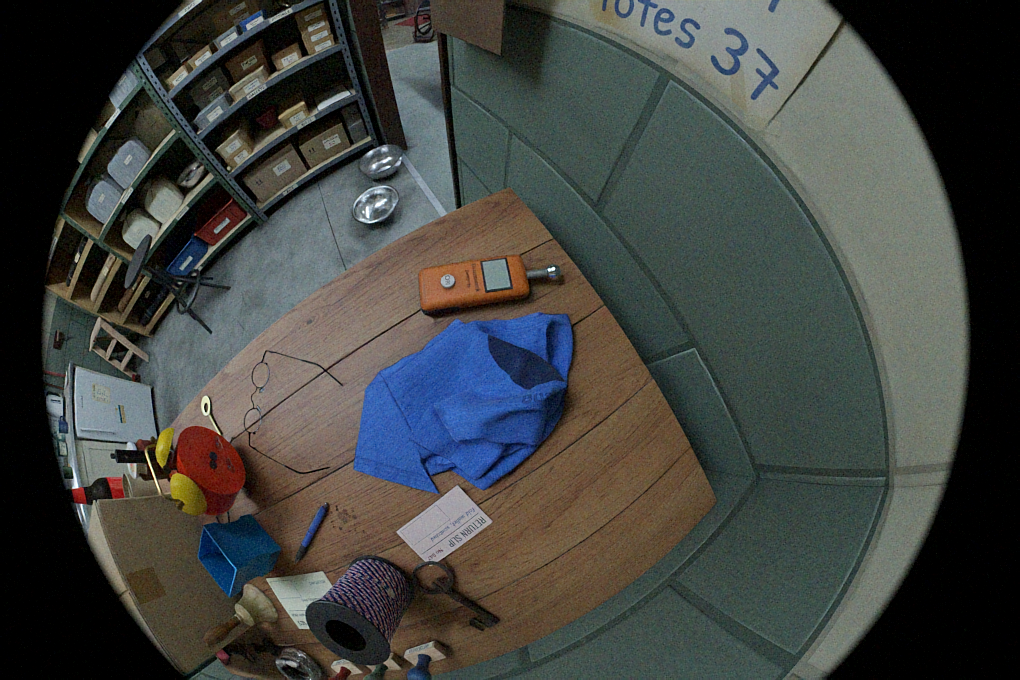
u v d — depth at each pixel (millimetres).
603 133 255
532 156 400
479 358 310
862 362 96
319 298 340
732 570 171
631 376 339
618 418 324
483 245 374
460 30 228
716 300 249
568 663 172
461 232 377
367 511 274
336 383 313
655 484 303
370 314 339
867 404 93
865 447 93
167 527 134
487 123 440
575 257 473
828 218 94
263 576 215
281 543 241
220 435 245
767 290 181
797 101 65
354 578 200
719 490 319
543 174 407
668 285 310
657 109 178
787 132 89
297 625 194
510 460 294
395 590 213
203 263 1128
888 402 68
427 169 1479
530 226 387
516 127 381
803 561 101
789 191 117
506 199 398
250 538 204
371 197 1350
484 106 411
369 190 1308
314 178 1448
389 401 294
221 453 225
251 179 1041
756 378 233
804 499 163
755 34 51
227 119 761
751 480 277
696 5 65
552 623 243
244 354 309
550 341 332
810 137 74
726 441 318
